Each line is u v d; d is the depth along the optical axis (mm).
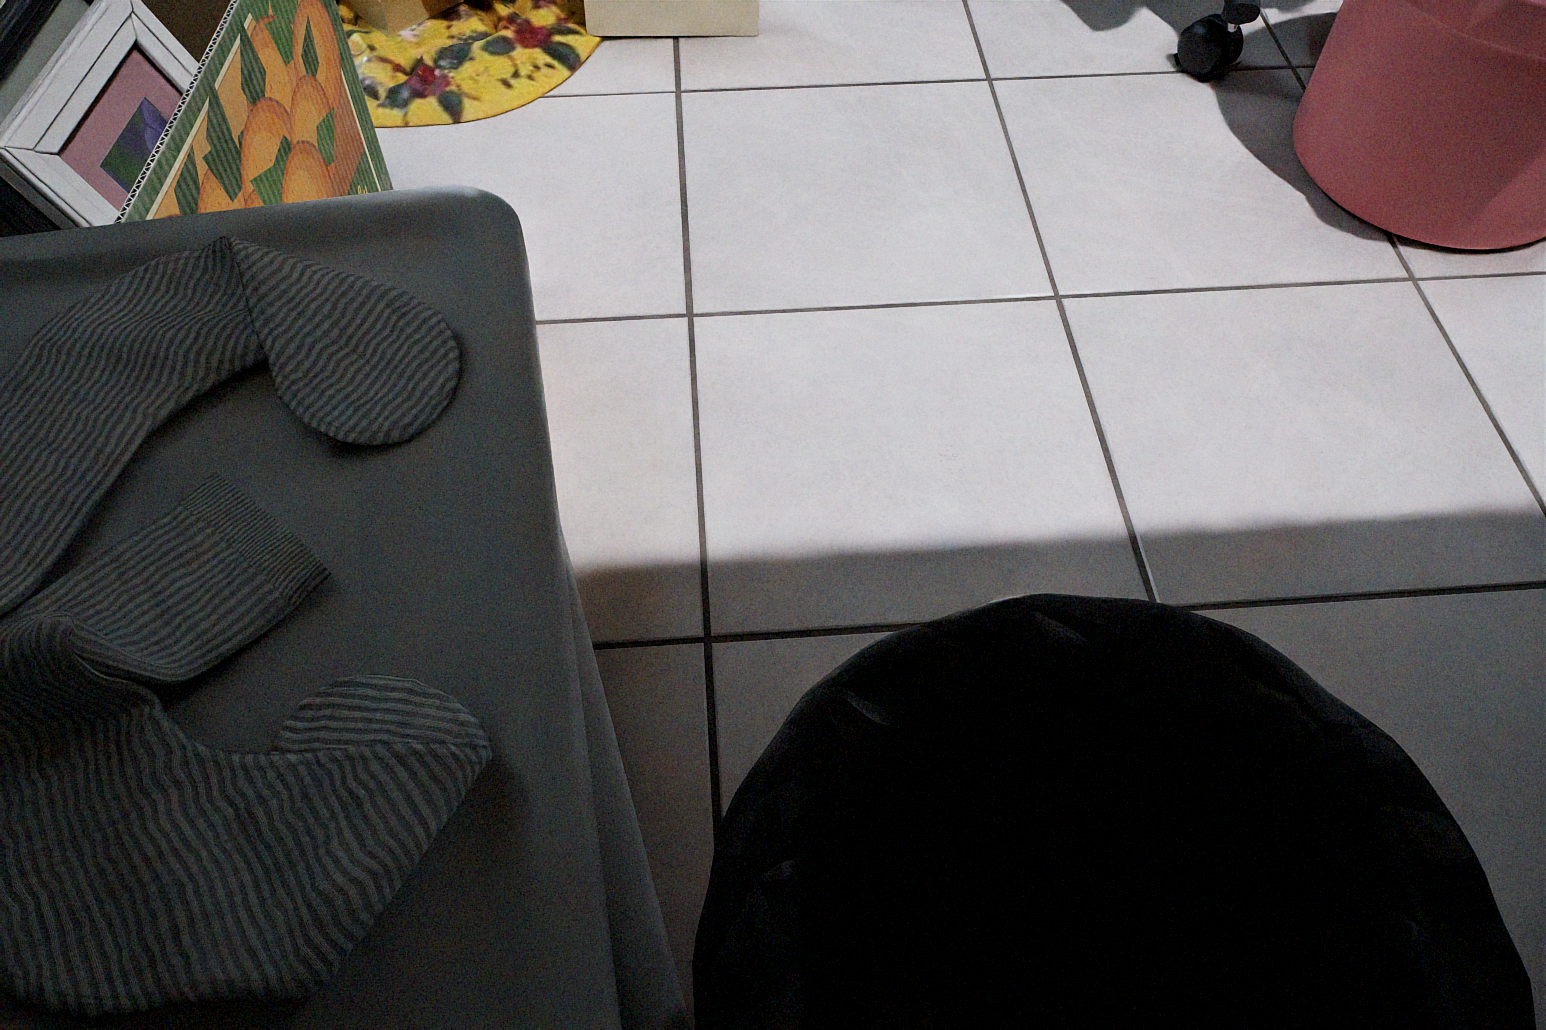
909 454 902
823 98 1165
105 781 360
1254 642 421
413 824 345
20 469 436
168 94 868
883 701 411
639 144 1120
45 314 493
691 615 816
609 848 551
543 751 374
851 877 550
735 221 1057
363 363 467
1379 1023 382
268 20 808
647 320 983
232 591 403
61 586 406
